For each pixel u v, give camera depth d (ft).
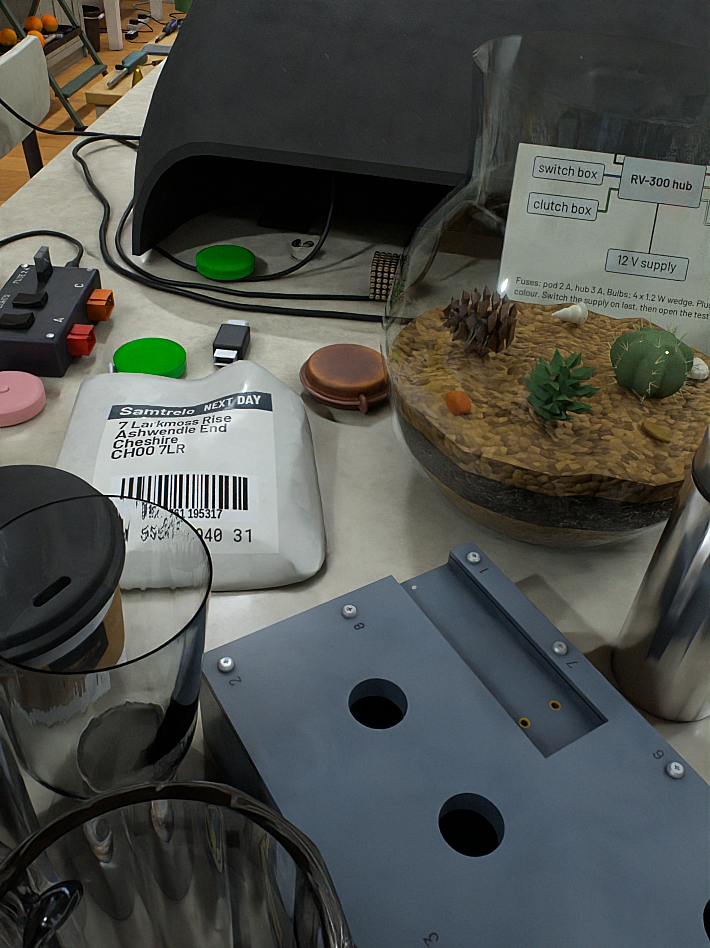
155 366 1.820
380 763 0.949
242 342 1.921
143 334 1.999
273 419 1.560
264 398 1.582
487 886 0.847
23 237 2.368
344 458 1.681
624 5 2.020
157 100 2.115
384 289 2.165
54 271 2.012
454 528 1.543
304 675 1.036
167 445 1.480
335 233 2.526
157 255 2.332
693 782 0.955
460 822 1.082
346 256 2.406
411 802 0.914
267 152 2.022
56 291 1.936
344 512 1.557
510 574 1.461
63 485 1.043
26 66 3.199
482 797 0.927
